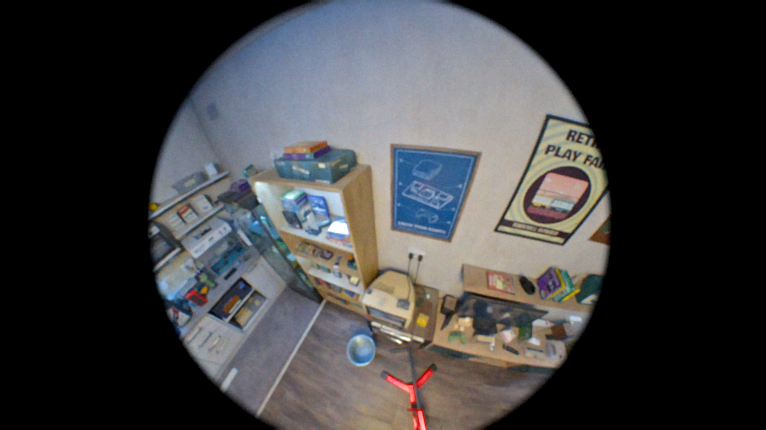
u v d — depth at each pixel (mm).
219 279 1296
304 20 466
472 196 755
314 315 1835
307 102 729
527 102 433
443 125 606
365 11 408
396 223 1062
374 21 427
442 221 917
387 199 964
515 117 482
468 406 1041
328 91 663
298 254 1288
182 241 1141
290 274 2130
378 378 1313
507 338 1056
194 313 999
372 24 436
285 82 685
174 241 1107
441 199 829
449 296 1426
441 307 1348
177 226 1085
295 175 717
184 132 1013
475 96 495
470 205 789
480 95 486
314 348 1536
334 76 609
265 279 1725
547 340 1000
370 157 824
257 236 1682
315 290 1968
